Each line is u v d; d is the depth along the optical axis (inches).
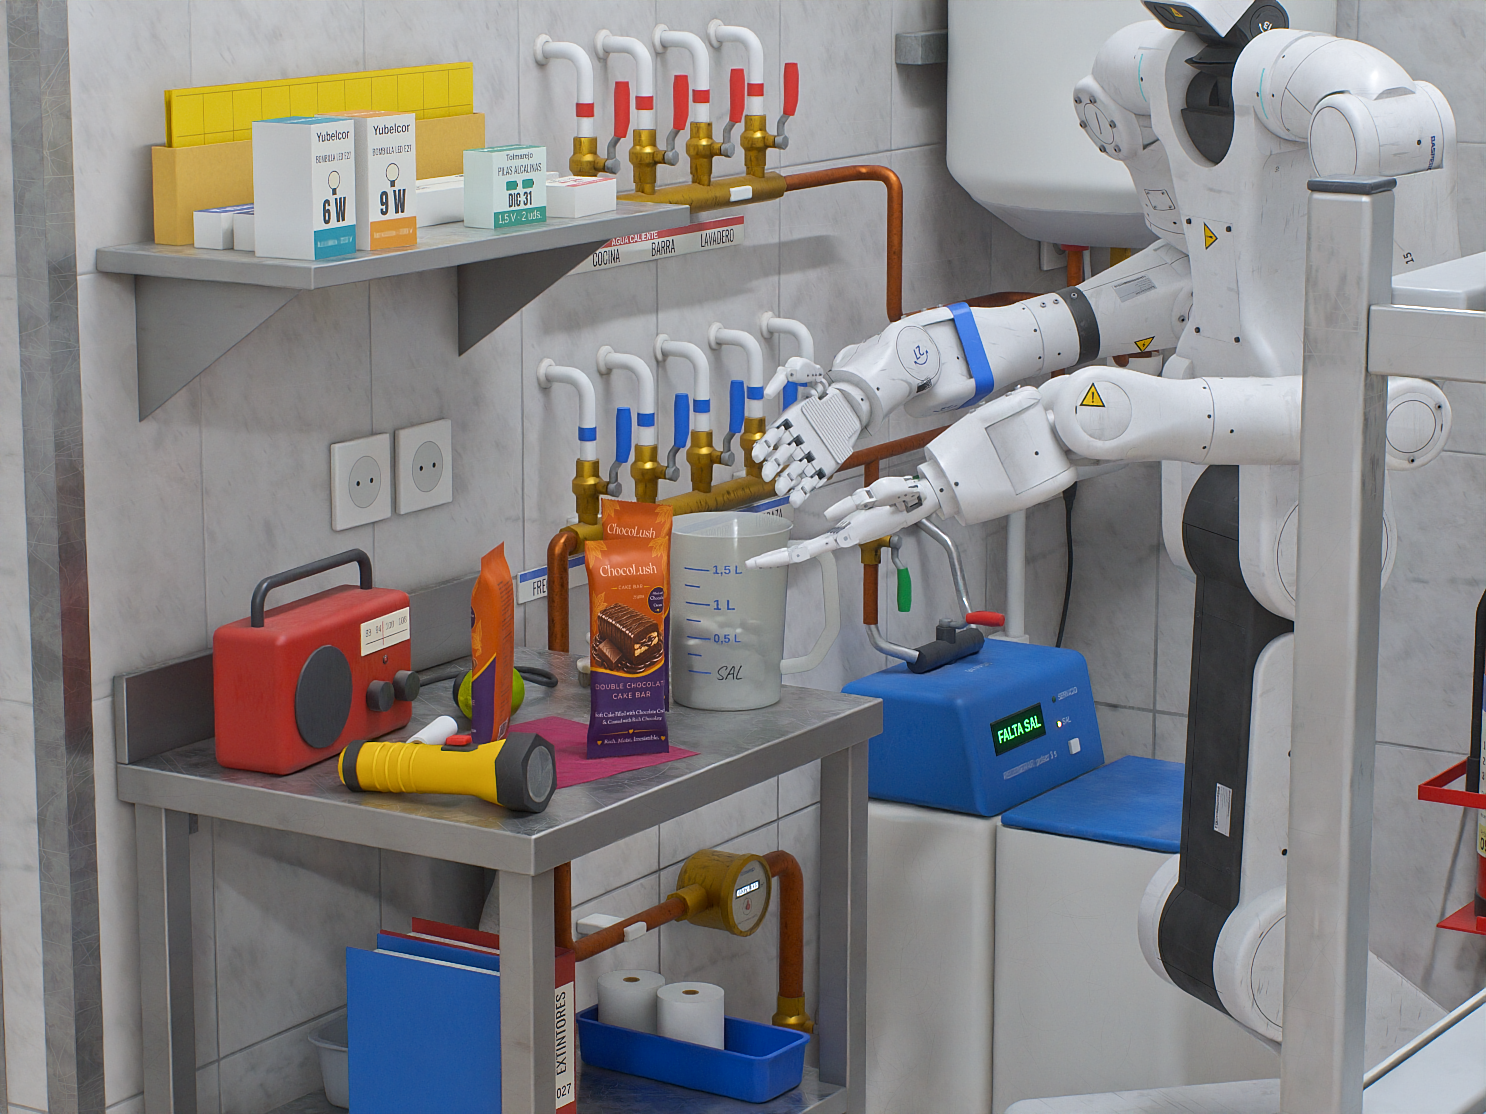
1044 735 173.23
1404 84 132.61
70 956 130.85
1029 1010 168.19
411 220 128.76
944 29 175.73
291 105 133.51
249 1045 139.86
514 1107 124.96
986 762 168.56
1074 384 131.72
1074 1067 167.43
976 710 168.36
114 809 131.93
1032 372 154.06
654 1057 142.99
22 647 129.67
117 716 131.05
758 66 158.44
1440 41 177.51
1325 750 59.78
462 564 148.09
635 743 132.20
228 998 138.50
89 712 130.17
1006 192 168.40
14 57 125.21
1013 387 186.14
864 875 142.04
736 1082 140.97
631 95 154.67
